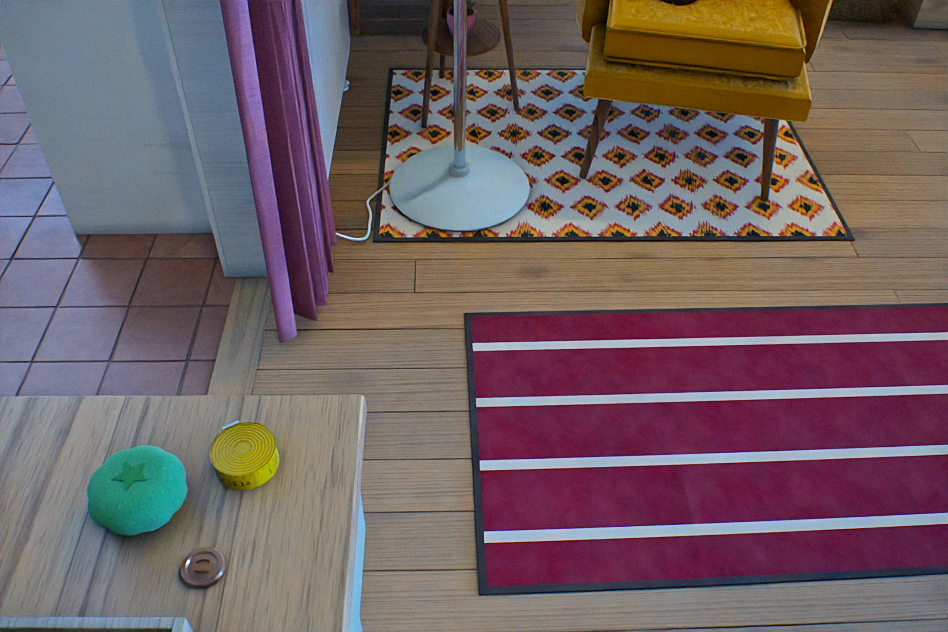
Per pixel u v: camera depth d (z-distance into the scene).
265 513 0.549
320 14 1.814
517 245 2.016
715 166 2.255
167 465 0.536
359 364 1.739
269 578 0.516
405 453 1.582
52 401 0.612
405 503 1.504
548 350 1.767
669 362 1.747
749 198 2.155
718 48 1.869
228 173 1.719
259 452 0.563
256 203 1.486
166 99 1.772
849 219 2.110
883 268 1.977
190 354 1.755
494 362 1.741
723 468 1.560
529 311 1.849
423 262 1.968
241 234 1.833
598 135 2.124
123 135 1.831
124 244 2.001
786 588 1.394
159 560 0.523
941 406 1.671
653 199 2.145
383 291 1.895
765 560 1.425
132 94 1.761
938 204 2.162
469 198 2.078
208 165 1.704
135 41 1.677
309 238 1.676
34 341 1.771
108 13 1.633
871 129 2.416
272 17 1.350
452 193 2.087
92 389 1.681
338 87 2.097
